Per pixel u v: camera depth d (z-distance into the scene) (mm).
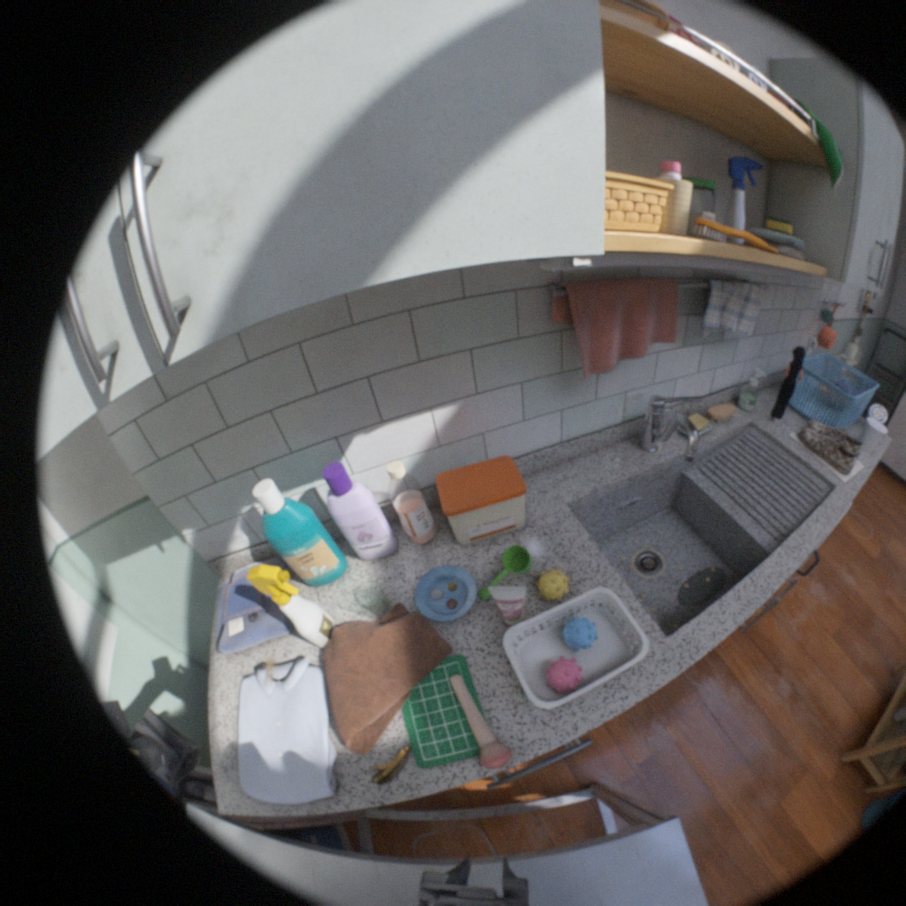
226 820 173
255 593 523
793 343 1162
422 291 504
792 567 588
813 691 950
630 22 162
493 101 173
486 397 687
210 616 642
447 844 647
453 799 800
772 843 478
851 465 758
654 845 240
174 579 524
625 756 924
